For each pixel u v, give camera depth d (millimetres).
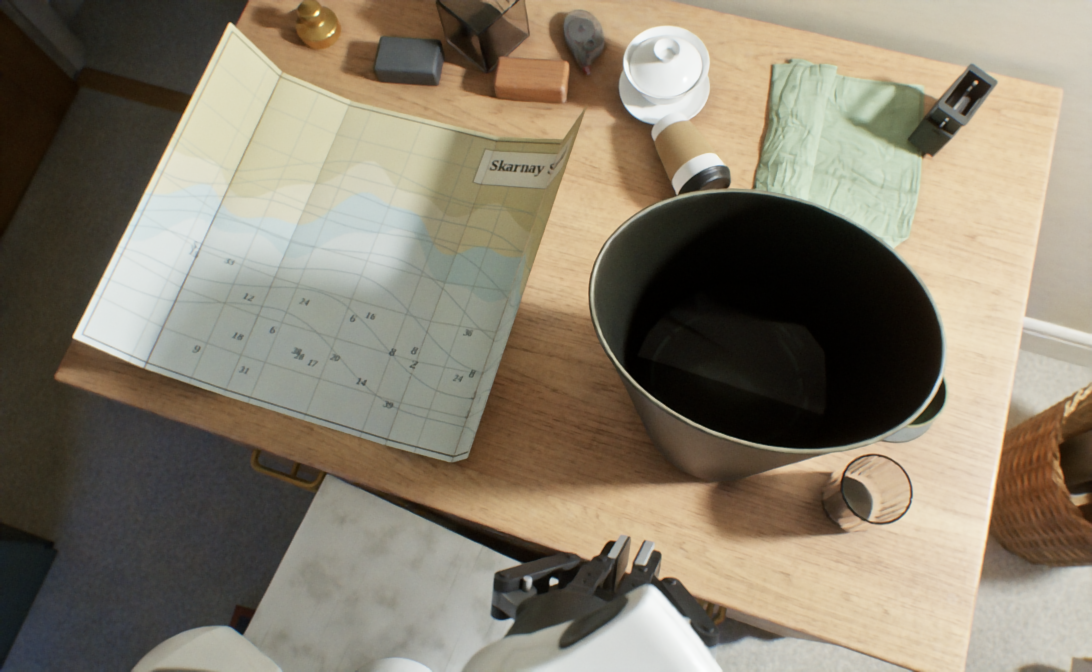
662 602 327
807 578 852
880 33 1049
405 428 921
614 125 1031
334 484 961
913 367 651
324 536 943
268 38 1106
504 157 1018
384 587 921
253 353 967
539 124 1038
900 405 642
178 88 2057
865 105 1016
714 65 1048
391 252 996
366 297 980
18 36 1859
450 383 921
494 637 897
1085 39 956
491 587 914
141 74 2077
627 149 1019
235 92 994
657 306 824
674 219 692
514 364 943
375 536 939
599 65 1059
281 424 939
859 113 1013
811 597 846
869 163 990
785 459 654
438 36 1089
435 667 892
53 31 1979
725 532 871
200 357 955
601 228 989
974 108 926
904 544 856
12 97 1884
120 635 1658
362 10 1110
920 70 1027
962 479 873
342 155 1042
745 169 1000
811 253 715
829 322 777
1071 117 1079
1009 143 989
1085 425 1564
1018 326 919
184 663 551
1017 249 947
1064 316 1565
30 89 1926
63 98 2026
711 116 1026
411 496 905
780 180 976
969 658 1546
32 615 1681
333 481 962
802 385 818
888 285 667
